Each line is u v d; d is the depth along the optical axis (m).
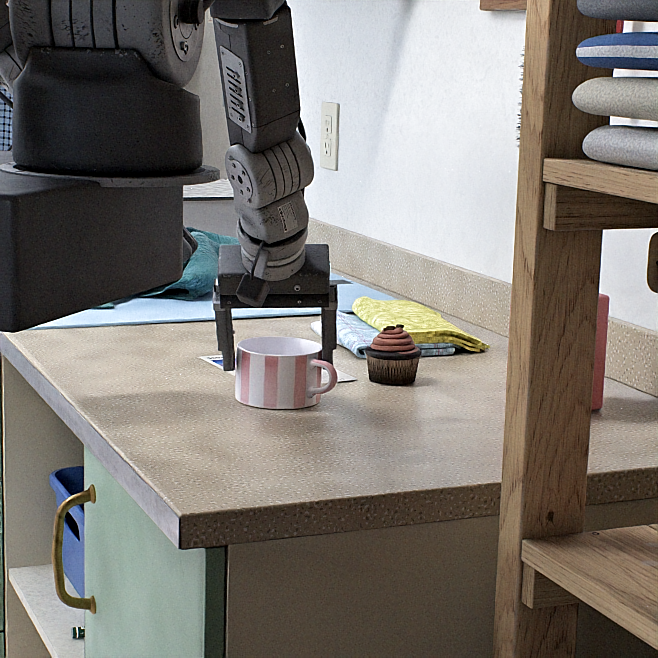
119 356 1.809
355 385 1.695
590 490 1.381
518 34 1.964
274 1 1.277
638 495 1.403
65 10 0.926
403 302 1.977
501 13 2.003
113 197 0.939
